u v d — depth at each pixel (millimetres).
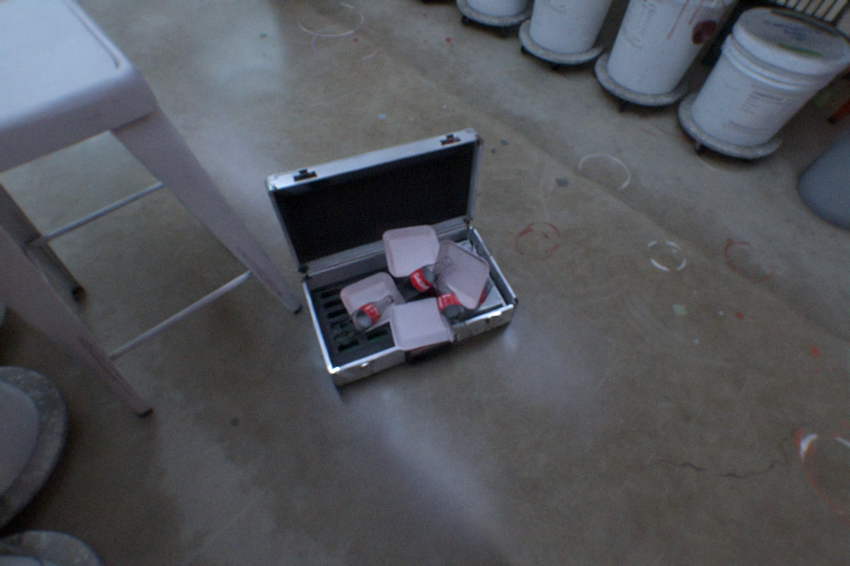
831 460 930
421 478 867
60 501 812
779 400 998
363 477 863
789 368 1044
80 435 877
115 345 986
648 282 1162
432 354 990
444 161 942
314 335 1025
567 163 1406
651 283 1161
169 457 864
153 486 834
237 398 935
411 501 844
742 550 828
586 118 1542
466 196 1059
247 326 1029
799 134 1557
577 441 923
